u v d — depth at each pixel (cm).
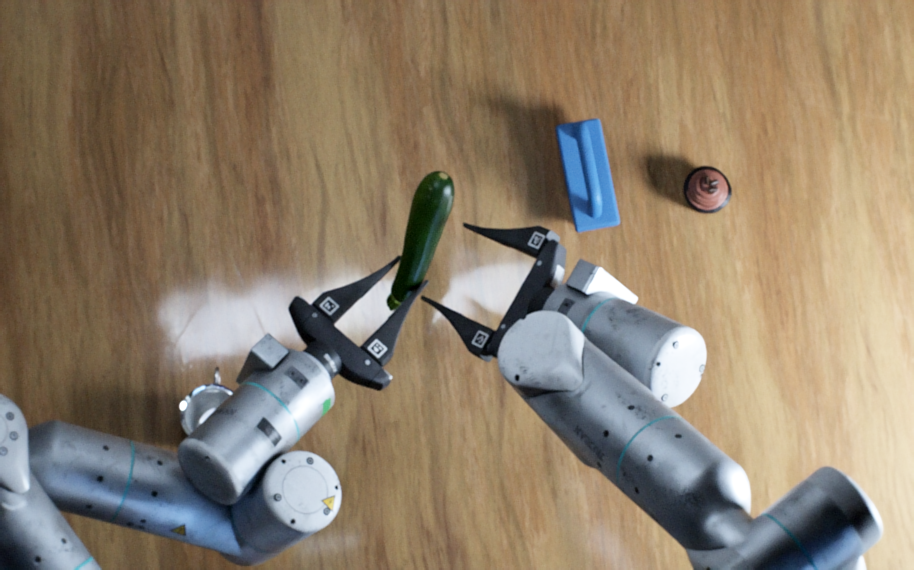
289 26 361.4
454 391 352.8
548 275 317.3
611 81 360.5
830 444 352.1
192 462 312.9
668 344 299.6
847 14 362.5
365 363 325.0
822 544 268.2
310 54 360.8
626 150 358.9
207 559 348.6
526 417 352.3
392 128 359.1
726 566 267.6
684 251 356.5
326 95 359.8
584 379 288.1
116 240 355.9
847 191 358.2
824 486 270.6
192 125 358.8
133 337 353.7
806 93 360.5
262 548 321.0
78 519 349.3
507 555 349.1
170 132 358.6
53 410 351.8
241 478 311.3
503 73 360.6
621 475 281.1
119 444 316.7
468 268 355.8
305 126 359.0
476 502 350.3
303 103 359.5
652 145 359.0
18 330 353.7
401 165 358.2
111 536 349.0
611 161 358.6
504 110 359.7
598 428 284.0
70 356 353.1
